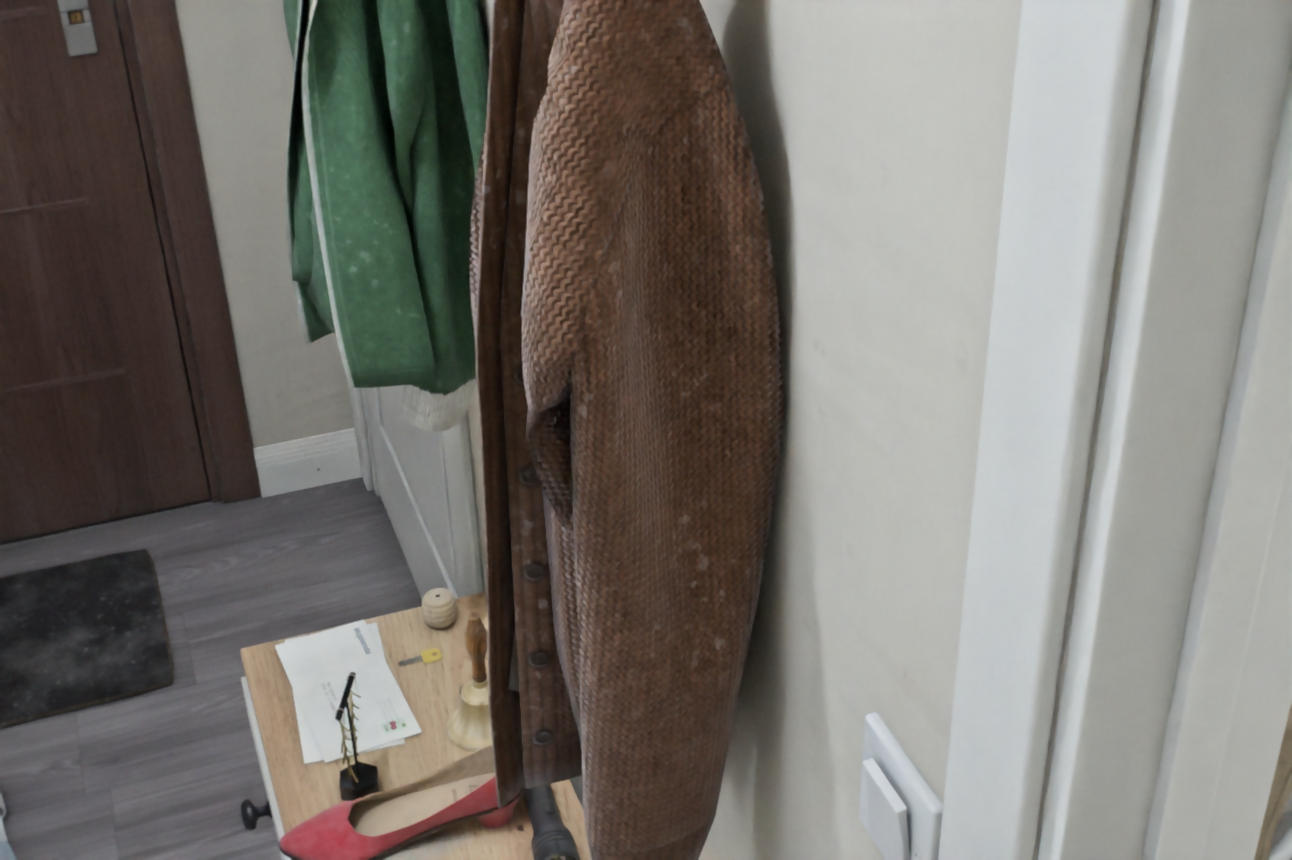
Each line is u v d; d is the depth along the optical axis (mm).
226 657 2734
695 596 1084
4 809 2419
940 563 860
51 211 2738
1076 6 621
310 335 1815
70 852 2379
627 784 1124
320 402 3081
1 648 2756
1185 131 606
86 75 2649
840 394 939
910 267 824
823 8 859
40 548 3002
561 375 952
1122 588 719
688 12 904
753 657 1182
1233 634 743
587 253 926
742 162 935
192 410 3004
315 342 3016
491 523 1095
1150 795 800
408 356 1694
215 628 2798
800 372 990
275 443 3091
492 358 1033
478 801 1705
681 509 1055
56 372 2879
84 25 2604
